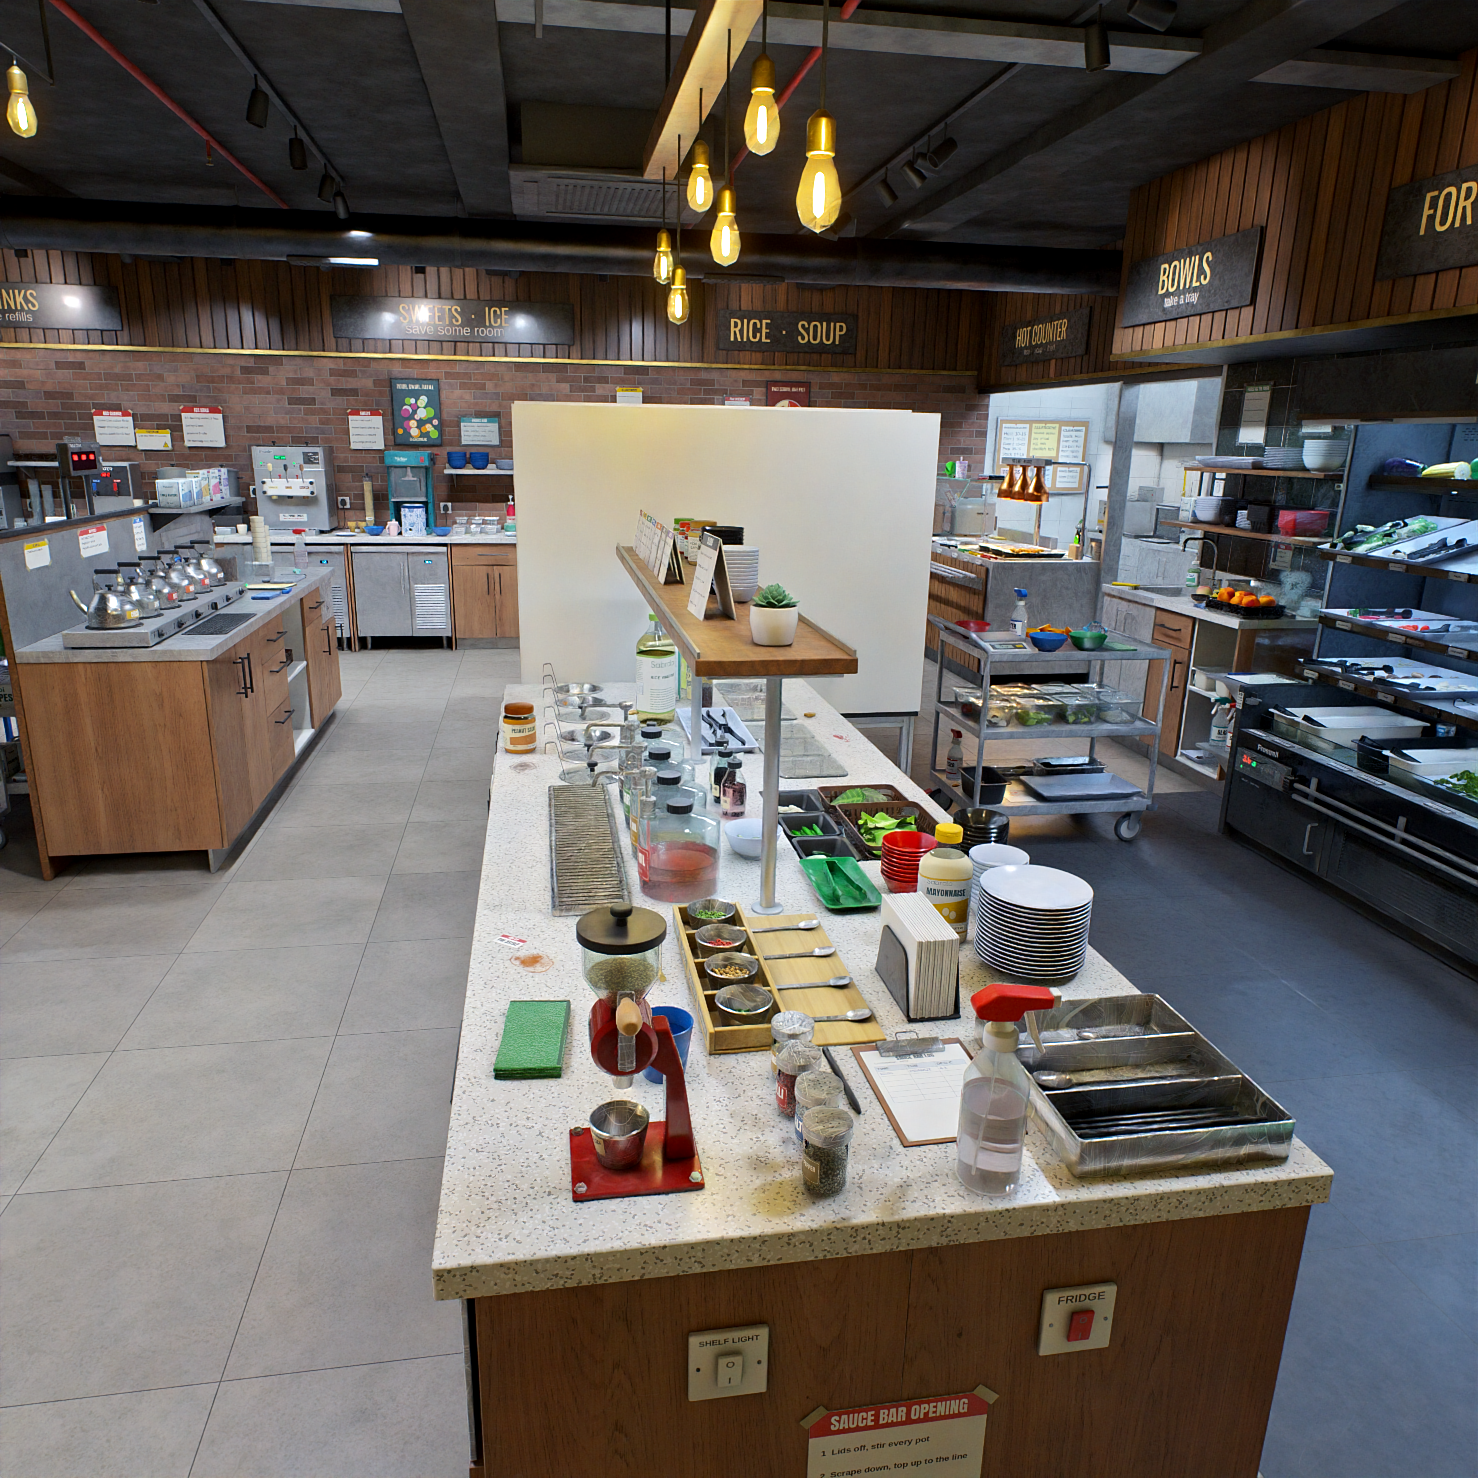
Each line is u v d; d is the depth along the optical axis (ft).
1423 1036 10.552
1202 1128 4.065
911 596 12.253
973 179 17.542
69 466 14.171
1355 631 14.350
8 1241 7.570
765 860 6.030
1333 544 14.461
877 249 21.504
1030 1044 4.778
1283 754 14.395
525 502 11.227
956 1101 4.363
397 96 14.284
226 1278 7.276
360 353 28.178
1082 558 24.957
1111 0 10.775
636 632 11.810
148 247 19.536
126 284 26.894
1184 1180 3.941
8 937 12.055
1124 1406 4.167
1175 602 18.463
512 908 6.096
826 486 11.736
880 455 11.746
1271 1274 4.104
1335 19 10.382
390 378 28.496
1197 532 28.930
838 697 12.434
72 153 17.589
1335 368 13.470
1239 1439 4.325
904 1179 3.919
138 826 13.581
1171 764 19.027
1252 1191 3.954
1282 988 11.438
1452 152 12.174
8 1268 7.328
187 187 19.926
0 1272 7.292
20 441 27.511
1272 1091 9.606
